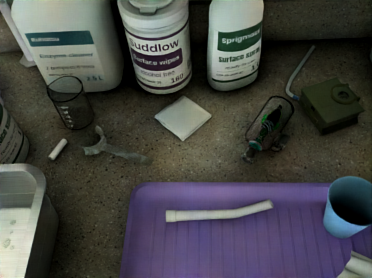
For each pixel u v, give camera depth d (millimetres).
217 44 571
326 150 572
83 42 569
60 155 591
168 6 535
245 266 472
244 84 650
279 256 478
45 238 467
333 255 476
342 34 708
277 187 516
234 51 579
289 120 609
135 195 519
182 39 580
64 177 567
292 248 483
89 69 616
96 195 546
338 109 573
